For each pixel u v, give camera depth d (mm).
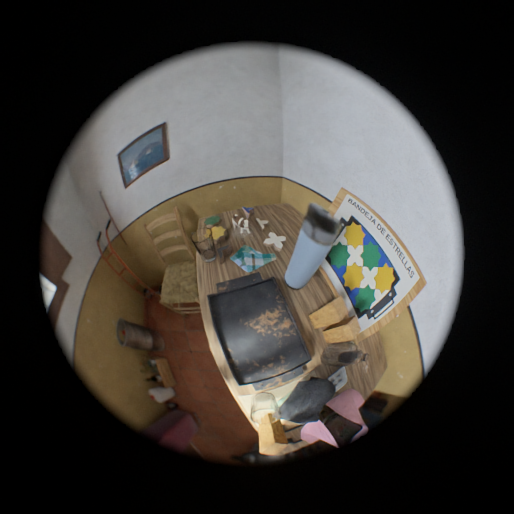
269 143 442
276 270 384
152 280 965
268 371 156
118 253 468
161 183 409
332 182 321
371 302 149
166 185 442
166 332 733
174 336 730
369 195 162
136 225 482
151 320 770
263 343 224
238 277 370
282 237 463
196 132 246
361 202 201
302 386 79
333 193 350
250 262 393
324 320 192
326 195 400
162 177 382
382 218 129
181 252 890
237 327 259
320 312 211
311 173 416
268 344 221
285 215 624
